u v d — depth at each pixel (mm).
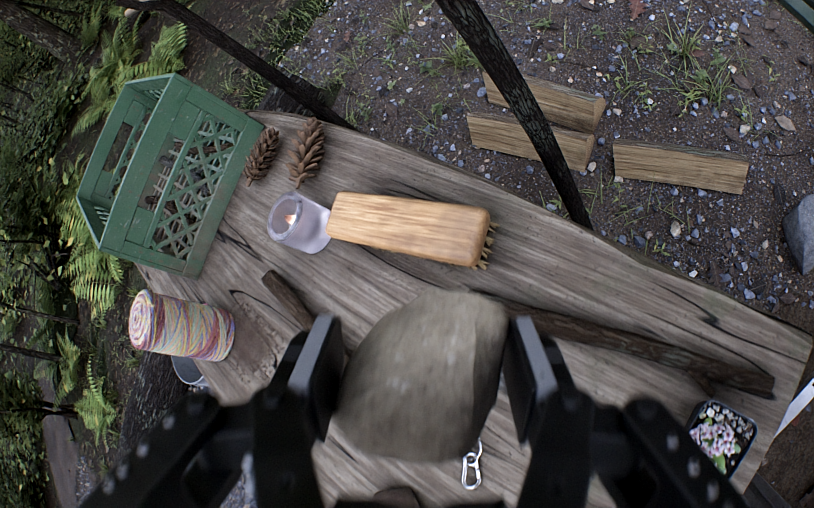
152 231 588
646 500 73
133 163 532
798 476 492
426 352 113
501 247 405
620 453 80
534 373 100
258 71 928
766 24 798
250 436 85
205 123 829
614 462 81
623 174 975
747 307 262
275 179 632
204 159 630
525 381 102
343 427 113
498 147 1193
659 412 79
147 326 461
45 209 3095
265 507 56
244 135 675
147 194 901
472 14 370
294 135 640
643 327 311
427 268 442
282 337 526
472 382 110
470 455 349
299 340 122
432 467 370
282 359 113
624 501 75
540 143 586
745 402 239
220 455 84
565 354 341
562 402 86
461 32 395
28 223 2804
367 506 64
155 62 2614
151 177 898
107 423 2102
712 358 260
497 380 121
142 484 59
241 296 596
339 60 1773
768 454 572
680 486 57
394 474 388
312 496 59
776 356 234
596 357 326
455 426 108
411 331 122
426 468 373
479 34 394
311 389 97
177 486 66
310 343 114
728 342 264
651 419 77
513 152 1168
